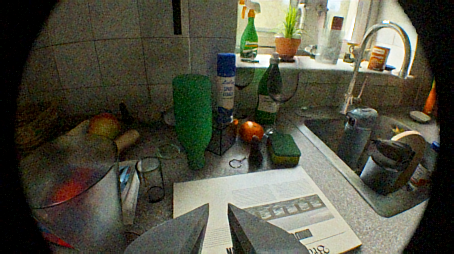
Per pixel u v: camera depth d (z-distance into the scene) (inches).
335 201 13.74
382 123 29.27
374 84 30.98
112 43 21.27
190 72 24.84
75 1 17.93
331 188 14.93
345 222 11.75
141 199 13.31
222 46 23.87
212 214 12.22
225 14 21.99
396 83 31.77
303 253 2.42
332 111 29.14
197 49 23.52
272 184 14.79
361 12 36.00
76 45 20.43
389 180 15.38
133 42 21.71
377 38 37.35
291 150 17.35
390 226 11.51
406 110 32.40
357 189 14.64
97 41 20.78
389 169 14.99
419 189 14.29
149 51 22.59
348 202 13.63
